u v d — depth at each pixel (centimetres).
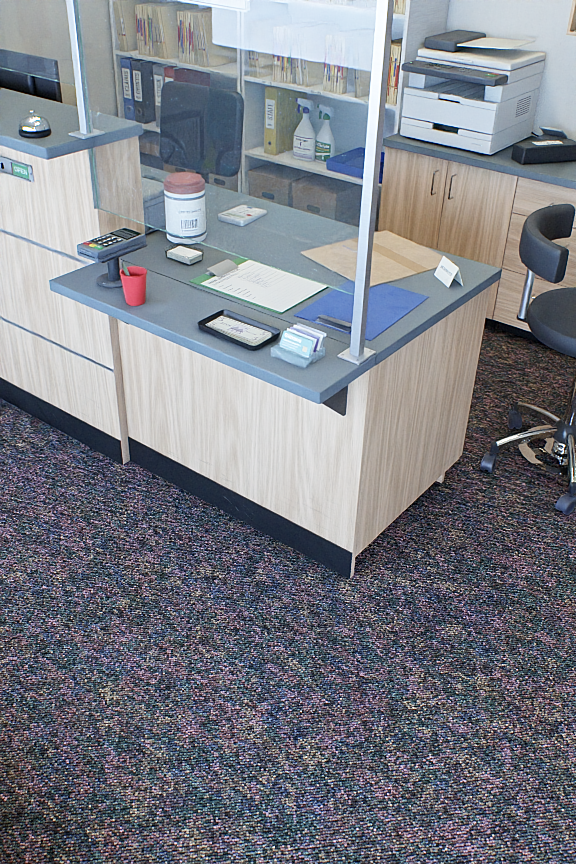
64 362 280.7
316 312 218.5
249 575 243.1
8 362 303.5
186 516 264.1
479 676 215.0
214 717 202.5
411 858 175.1
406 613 232.4
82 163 231.6
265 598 235.7
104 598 234.0
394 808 184.3
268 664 216.3
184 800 184.5
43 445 293.6
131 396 271.3
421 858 175.2
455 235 361.9
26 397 305.6
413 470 252.2
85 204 238.4
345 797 186.1
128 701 205.7
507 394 330.7
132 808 182.6
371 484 230.8
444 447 266.6
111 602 232.8
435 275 240.6
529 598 238.5
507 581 243.9
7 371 306.7
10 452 289.6
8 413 309.7
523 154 330.7
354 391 210.7
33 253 264.5
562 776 191.9
